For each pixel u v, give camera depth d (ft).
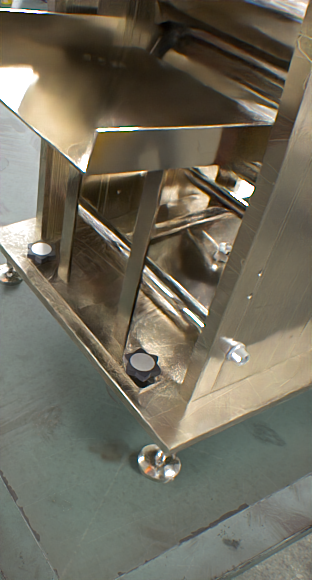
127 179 3.087
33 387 2.760
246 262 1.823
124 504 2.340
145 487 2.394
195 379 2.239
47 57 2.147
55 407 2.678
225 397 2.361
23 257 2.990
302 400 2.721
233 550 3.684
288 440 2.563
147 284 2.742
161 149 1.500
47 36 2.273
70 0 2.289
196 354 2.184
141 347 2.552
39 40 2.269
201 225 3.187
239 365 2.191
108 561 2.176
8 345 2.951
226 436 2.575
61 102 1.800
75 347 2.946
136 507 2.331
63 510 2.319
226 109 2.034
